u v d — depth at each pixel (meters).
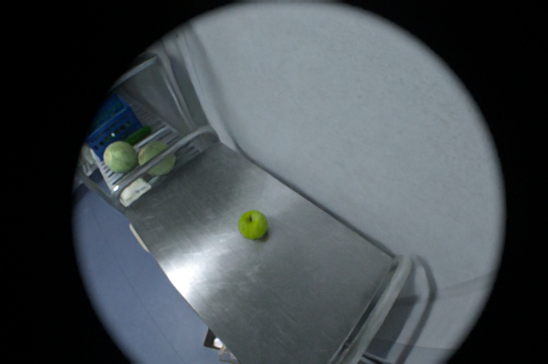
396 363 0.436
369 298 0.397
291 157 0.529
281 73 0.350
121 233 1.395
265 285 0.415
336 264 0.435
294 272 0.428
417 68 0.204
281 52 0.315
